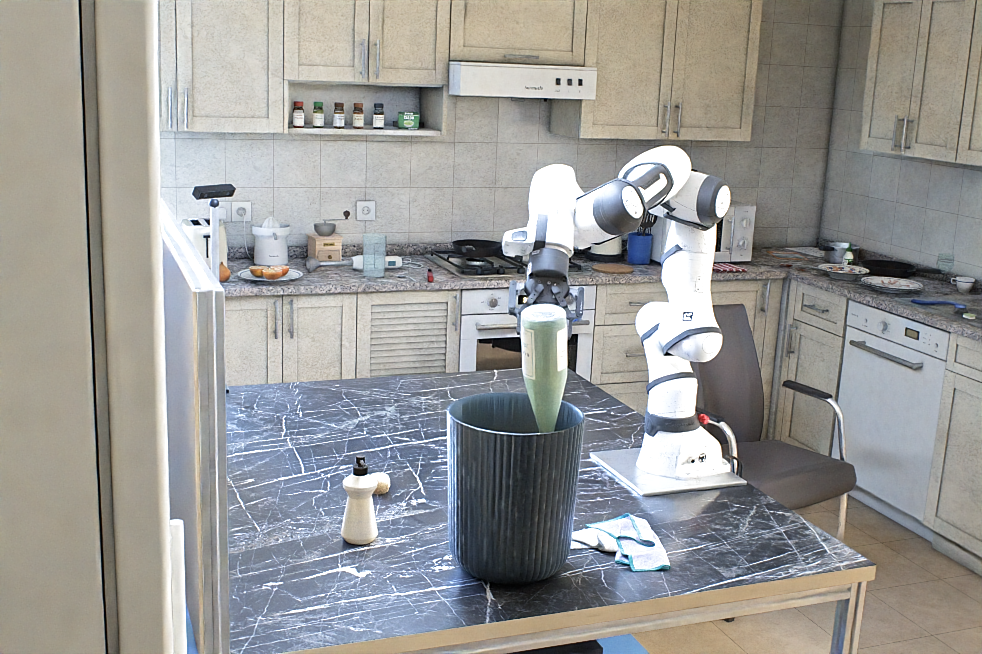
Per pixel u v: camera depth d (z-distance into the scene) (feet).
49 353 3.234
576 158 17.081
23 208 3.119
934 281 16.216
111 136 3.158
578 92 15.173
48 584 3.389
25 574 3.357
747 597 6.957
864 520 15.050
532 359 6.528
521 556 6.613
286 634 6.104
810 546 7.532
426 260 16.086
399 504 7.945
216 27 13.800
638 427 9.858
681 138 16.399
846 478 12.559
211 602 5.708
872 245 17.740
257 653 5.897
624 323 15.818
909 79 15.249
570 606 6.564
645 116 16.140
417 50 14.751
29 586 3.369
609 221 6.838
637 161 7.582
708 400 13.121
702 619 6.913
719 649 11.546
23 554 3.341
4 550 3.318
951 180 16.078
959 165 15.918
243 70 14.033
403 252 16.396
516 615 6.430
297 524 7.532
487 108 16.398
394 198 16.220
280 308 14.027
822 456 12.814
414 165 16.210
